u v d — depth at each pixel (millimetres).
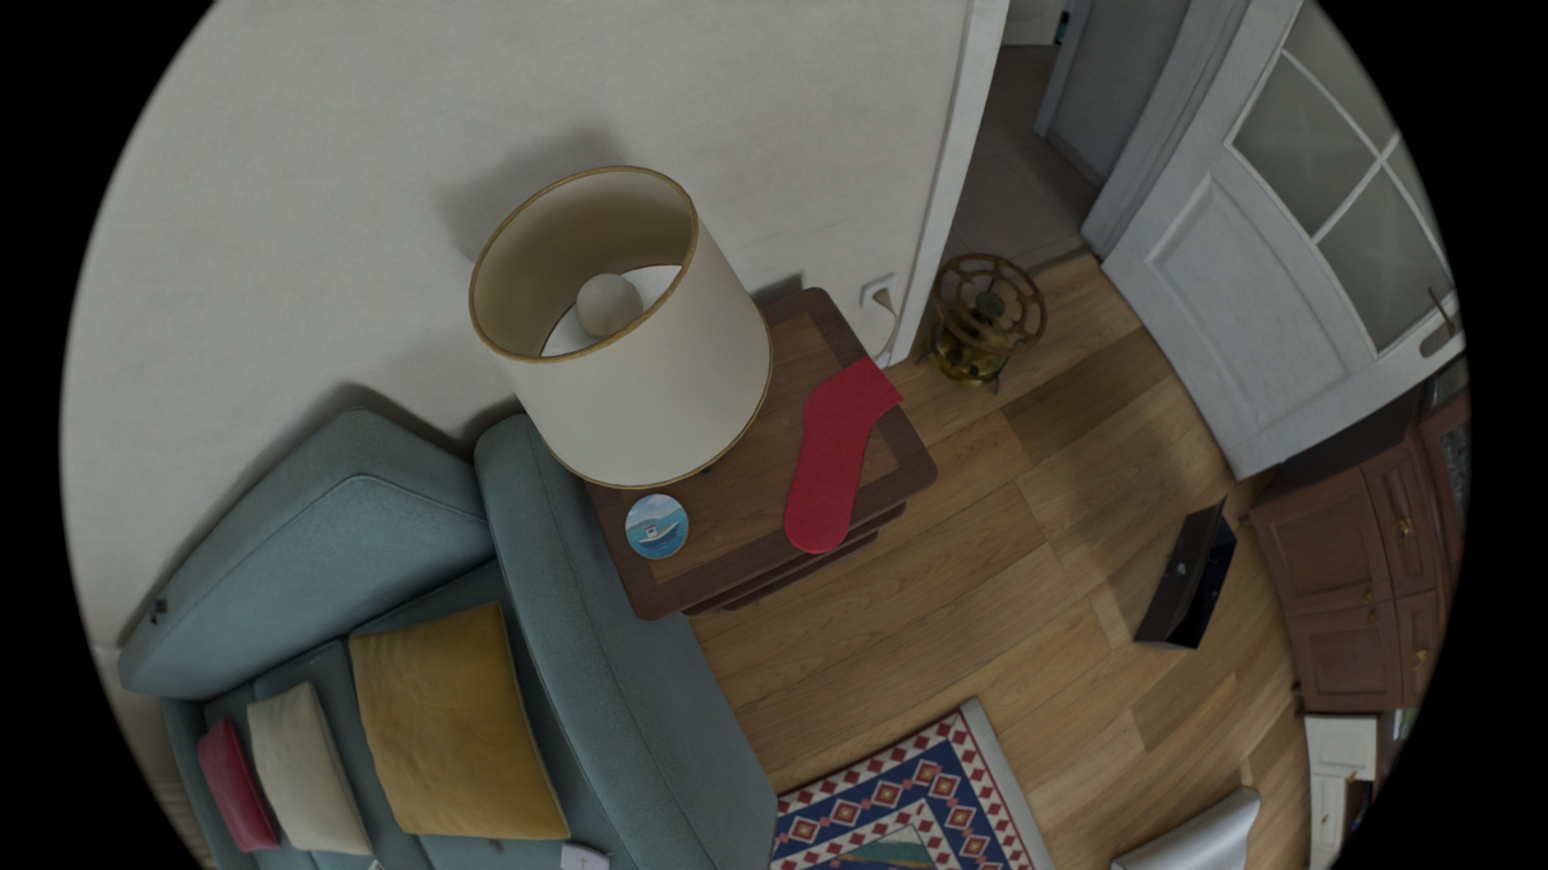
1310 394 772
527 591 644
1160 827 846
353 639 723
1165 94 828
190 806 441
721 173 575
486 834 575
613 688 602
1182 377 1278
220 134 173
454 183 405
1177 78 753
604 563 746
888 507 695
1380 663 456
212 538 457
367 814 648
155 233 171
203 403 364
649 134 476
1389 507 473
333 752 665
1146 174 1065
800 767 1068
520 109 374
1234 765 855
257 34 130
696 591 678
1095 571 1148
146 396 270
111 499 271
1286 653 938
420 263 463
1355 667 562
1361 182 360
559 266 488
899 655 1140
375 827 638
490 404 758
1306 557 802
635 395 371
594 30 334
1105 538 1172
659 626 864
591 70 373
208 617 459
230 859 424
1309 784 700
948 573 1194
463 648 673
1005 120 1728
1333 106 327
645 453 436
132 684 378
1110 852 855
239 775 578
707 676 991
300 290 377
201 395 354
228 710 722
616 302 400
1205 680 985
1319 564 749
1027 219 1532
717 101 472
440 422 724
